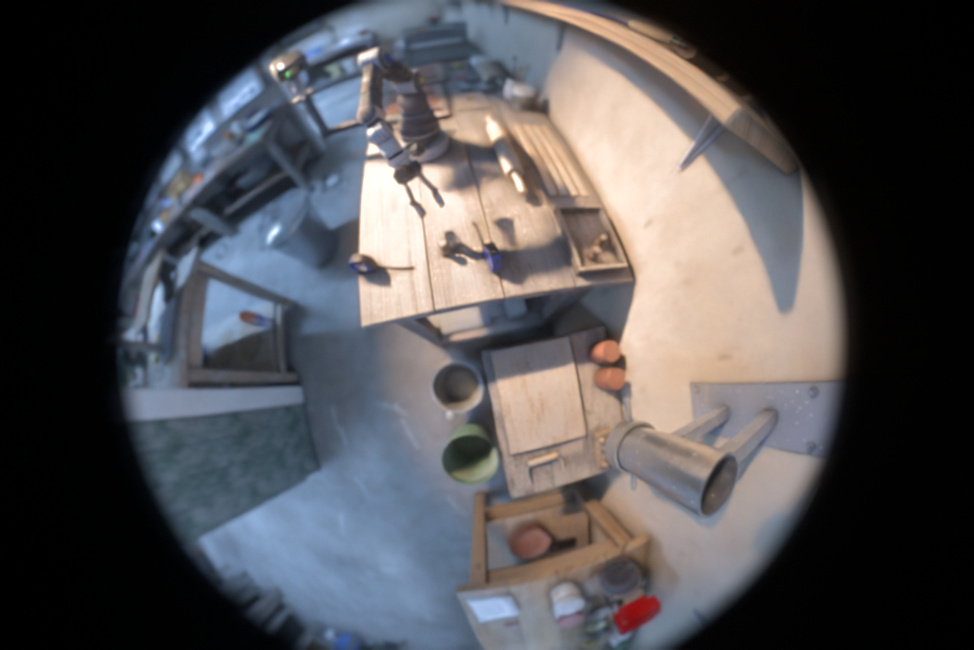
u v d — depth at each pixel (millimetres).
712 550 226
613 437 332
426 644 937
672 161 277
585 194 554
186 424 408
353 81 1970
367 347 1342
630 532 611
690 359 386
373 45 1461
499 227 540
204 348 1128
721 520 236
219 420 596
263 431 862
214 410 577
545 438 667
